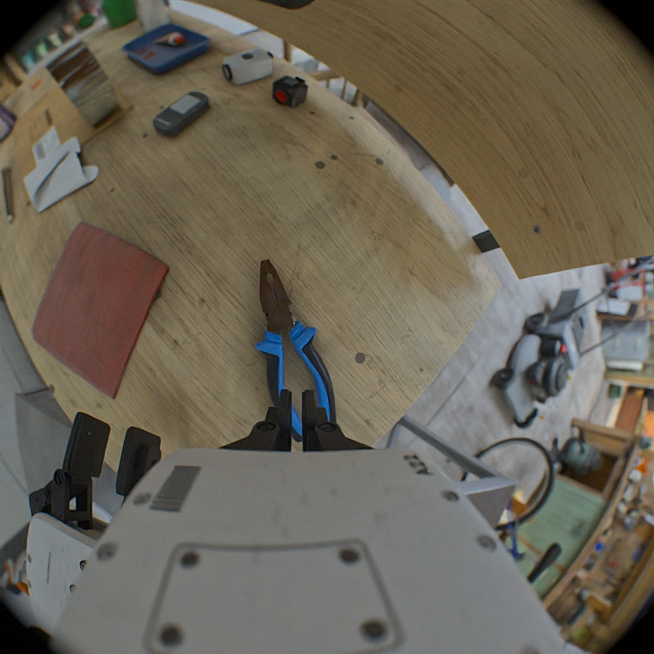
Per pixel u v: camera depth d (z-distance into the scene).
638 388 2.619
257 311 0.224
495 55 0.086
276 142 0.226
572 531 0.989
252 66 0.189
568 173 0.120
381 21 0.112
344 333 0.243
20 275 0.147
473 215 1.396
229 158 0.214
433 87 0.152
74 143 0.152
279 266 0.228
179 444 0.203
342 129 0.244
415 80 0.156
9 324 0.643
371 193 0.251
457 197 1.367
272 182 0.226
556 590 0.661
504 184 0.184
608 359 2.040
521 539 1.325
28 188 0.126
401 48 0.131
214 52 0.198
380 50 0.144
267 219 0.225
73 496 0.077
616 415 2.477
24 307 0.151
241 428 0.219
